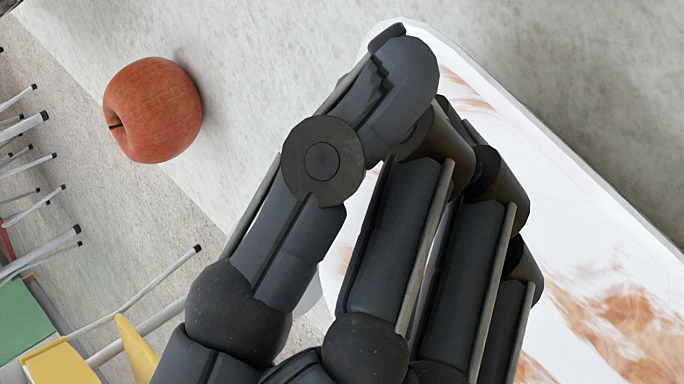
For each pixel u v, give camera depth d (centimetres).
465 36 31.2
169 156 52.5
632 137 27.0
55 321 563.3
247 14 43.8
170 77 51.1
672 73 24.7
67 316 546.7
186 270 289.3
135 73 50.7
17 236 573.5
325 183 13.2
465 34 31.2
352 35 37.0
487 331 14.4
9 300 568.5
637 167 27.3
